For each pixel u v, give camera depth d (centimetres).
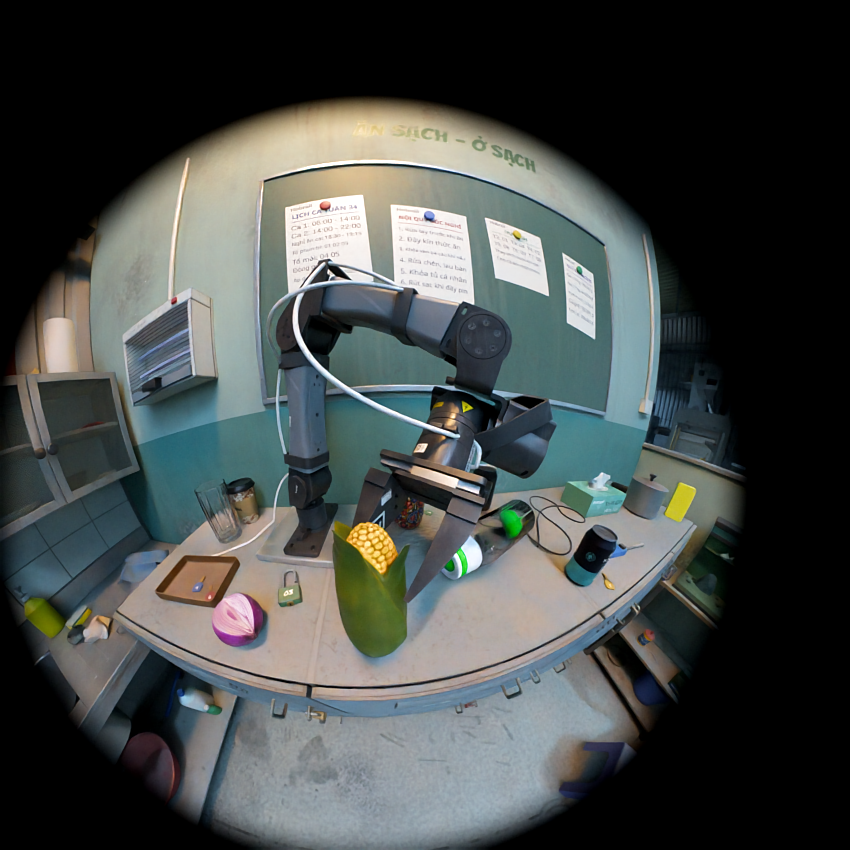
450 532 12.6
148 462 46.9
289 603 23.4
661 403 181.5
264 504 54.3
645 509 24.7
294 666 15.9
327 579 29.0
